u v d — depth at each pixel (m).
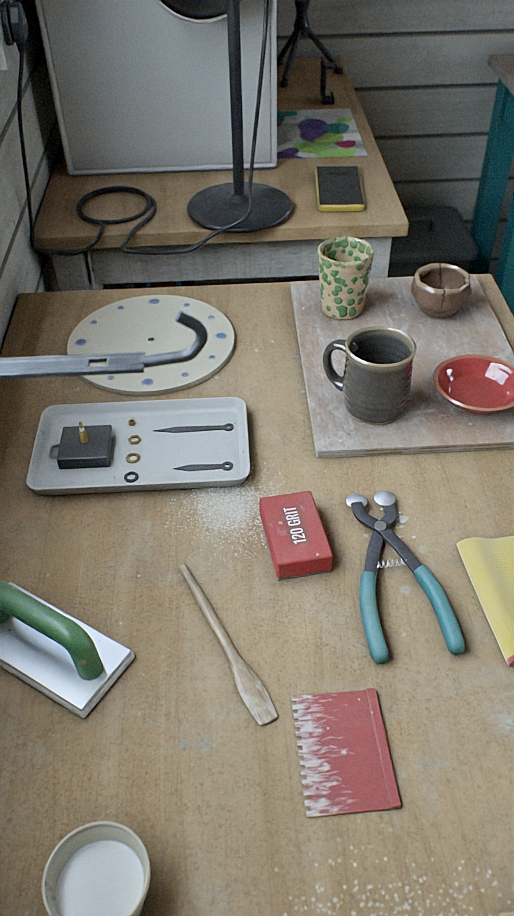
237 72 1.118
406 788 0.604
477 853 0.569
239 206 1.238
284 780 0.610
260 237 1.240
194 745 0.632
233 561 0.769
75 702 0.647
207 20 1.137
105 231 1.228
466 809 0.592
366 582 0.727
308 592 0.741
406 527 0.798
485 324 1.041
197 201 1.267
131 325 1.058
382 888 0.553
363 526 0.800
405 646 0.696
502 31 1.840
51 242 1.227
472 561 0.751
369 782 0.606
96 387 0.972
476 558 0.751
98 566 0.767
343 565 0.764
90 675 0.658
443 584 0.746
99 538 0.793
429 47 1.852
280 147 1.456
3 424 0.924
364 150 1.441
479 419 0.901
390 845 0.574
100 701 0.662
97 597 0.740
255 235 1.238
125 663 0.679
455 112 1.960
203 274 1.320
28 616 0.650
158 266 1.305
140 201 1.303
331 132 1.505
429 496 0.830
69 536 0.796
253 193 1.272
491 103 1.949
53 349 1.033
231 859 0.568
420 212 2.073
